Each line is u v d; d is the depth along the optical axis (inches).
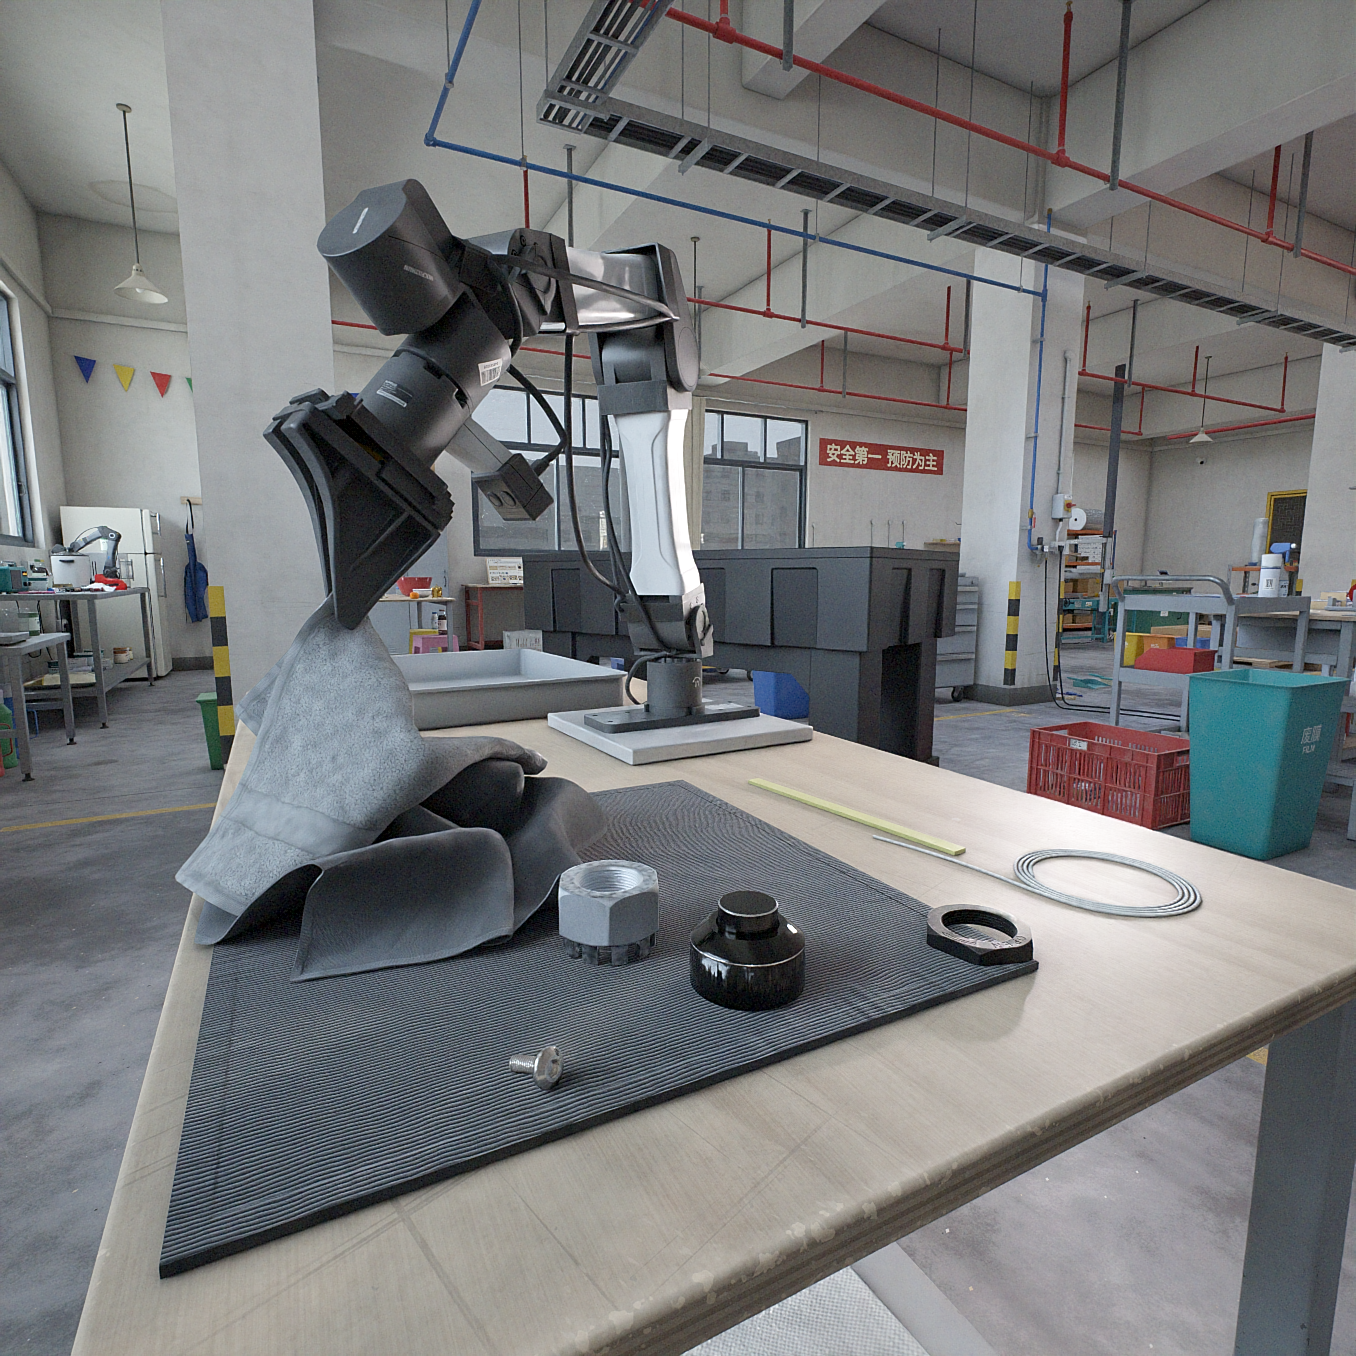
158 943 75.50
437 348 18.30
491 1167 9.29
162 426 272.98
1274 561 122.84
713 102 150.25
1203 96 159.60
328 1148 9.36
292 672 17.86
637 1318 7.43
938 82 174.82
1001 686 211.56
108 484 267.86
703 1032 11.73
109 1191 45.24
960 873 18.41
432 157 217.72
